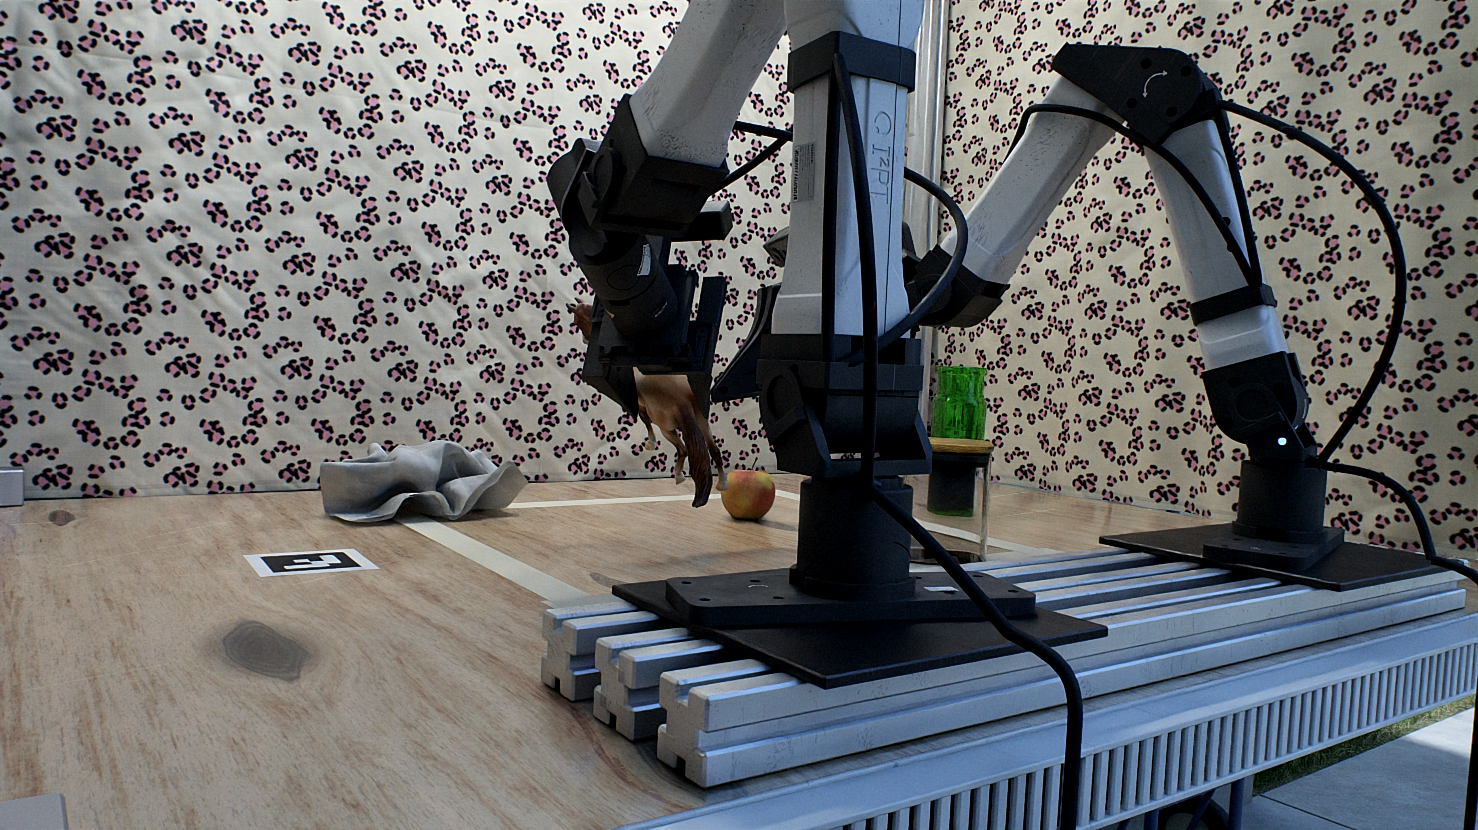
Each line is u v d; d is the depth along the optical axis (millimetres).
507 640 663
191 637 637
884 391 587
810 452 563
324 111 1245
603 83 1444
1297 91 1267
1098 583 731
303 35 1226
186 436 1177
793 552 1000
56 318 1108
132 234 1133
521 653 637
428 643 649
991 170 1663
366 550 920
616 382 932
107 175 1119
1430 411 1145
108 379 1132
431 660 615
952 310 975
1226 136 831
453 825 407
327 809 415
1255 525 837
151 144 1138
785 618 550
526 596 780
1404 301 721
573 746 493
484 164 1364
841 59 551
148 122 1135
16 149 1081
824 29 576
